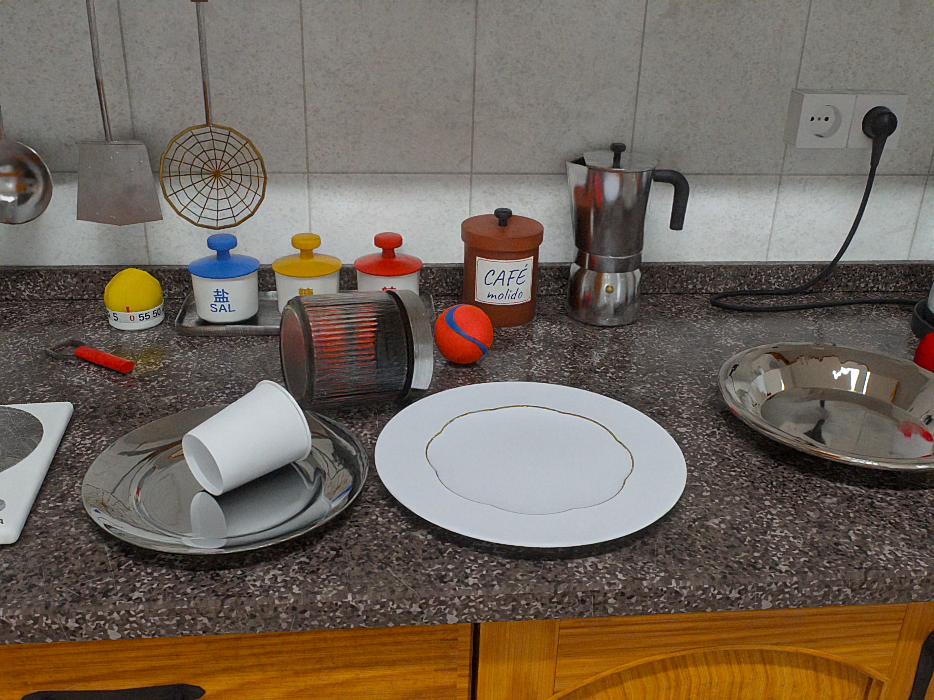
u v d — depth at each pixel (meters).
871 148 1.151
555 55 1.104
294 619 0.663
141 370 0.978
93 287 1.143
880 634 0.756
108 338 1.048
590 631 0.723
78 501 0.759
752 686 0.771
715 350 1.067
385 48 1.081
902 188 1.219
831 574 0.702
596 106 1.134
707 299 1.212
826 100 1.120
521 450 0.831
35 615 0.641
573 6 1.082
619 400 0.948
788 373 0.984
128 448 0.806
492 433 0.860
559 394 0.917
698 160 1.175
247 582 0.673
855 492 0.805
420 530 0.737
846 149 1.189
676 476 0.785
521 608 0.680
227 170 1.121
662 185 1.184
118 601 0.651
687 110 1.147
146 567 0.685
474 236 1.070
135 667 0.693
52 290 1.139
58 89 1.064
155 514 0.745
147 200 1.061
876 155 1.137
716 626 0.734
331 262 1.086
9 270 1.124
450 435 0.850
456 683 0.738
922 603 0.746
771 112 1.159
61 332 1.059
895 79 1.157
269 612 0.659
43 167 1.037
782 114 1.161
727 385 0.911
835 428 0.905
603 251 1.084
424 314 0.883
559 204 1.181
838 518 0.769
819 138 1.139
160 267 1.147
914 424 0.918
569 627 0.720
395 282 1.074
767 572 0.701
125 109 1.080
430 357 0.879
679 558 0.714
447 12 1.071
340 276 1.169
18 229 1.126
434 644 0.713
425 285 1.185
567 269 1.196
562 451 0.833
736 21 1.108
